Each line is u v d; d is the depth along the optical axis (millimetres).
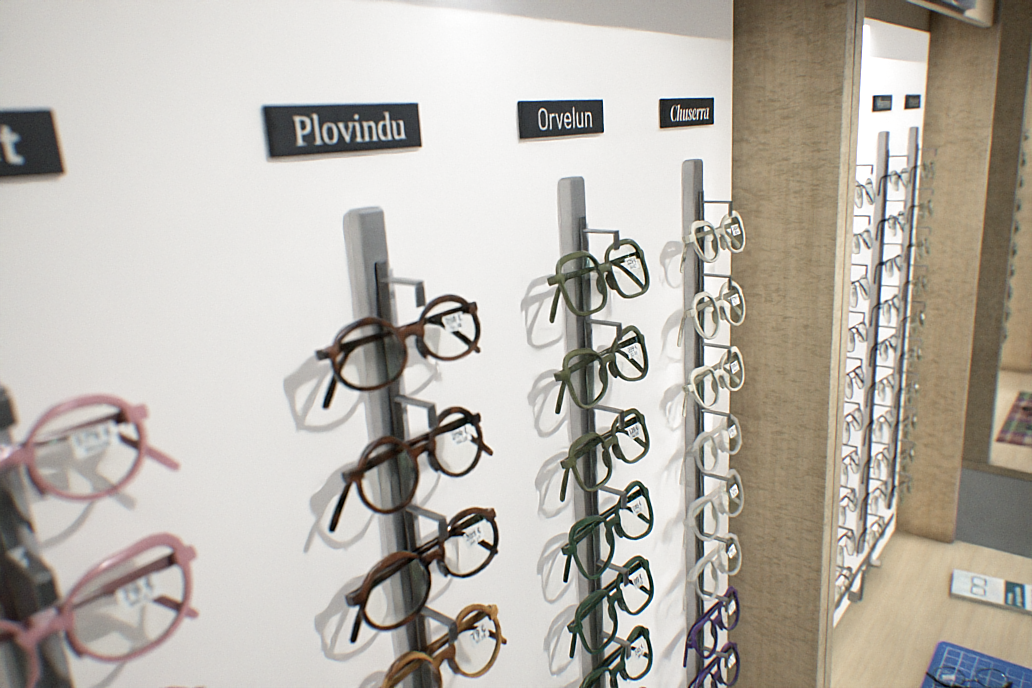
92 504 390
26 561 334
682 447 922
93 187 373
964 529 2352
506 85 600
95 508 391
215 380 435
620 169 743
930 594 1679
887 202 1530
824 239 893
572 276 645
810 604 1017
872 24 1319
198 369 426
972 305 1714
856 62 866
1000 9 1556
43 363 364
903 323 1687
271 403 466
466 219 582
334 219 486
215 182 421
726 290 877
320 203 477
